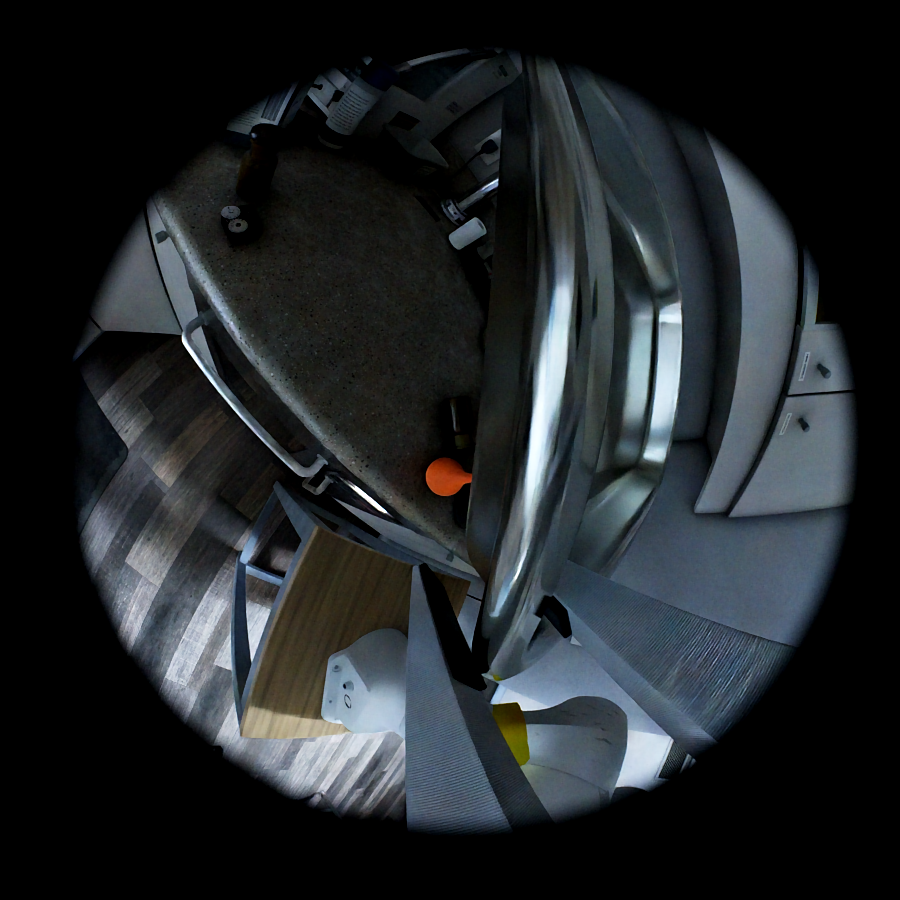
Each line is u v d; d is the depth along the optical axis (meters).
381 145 0.194
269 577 0.600
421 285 0.315
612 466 0.157
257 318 0.145
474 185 0.321
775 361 0.140
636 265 0.135
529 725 0.121
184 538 0.433
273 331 0.159
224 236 0.097
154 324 0.278
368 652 0.233
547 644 0.050
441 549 0.525
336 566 0.257
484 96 0.144
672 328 0.191
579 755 0.071
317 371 0.197
